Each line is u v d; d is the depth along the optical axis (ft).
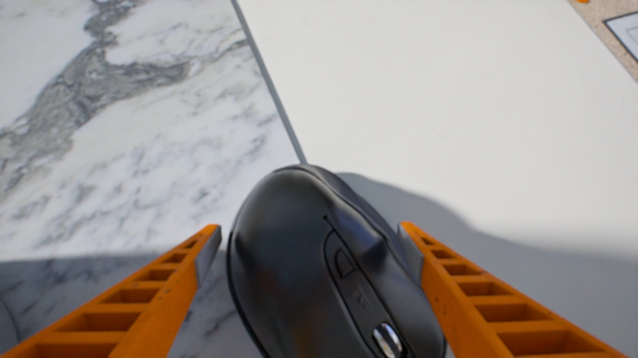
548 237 0.547
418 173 0.569
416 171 0.570
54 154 0.518
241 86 0.592
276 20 0.666
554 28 0.727
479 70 0.664
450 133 0.604
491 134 0.611
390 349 0.394
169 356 0.433
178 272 0.315
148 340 0.244
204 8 0.650
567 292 0.517
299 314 0.363
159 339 0.262
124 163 0.522
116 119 0.548
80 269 0.461
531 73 0.673
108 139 0.534
